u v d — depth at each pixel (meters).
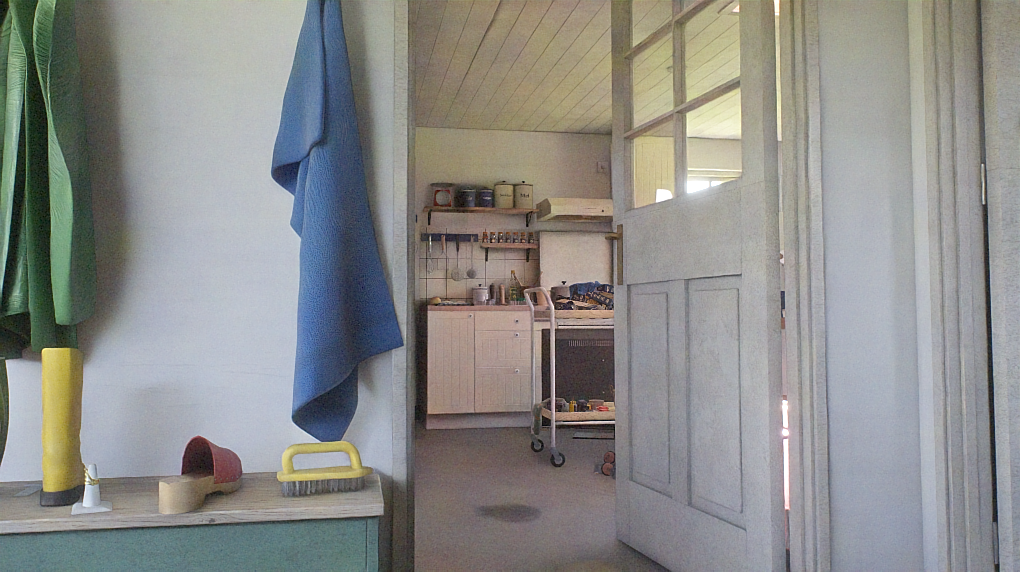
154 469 1.613
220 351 1.647
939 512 1.845
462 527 2.974
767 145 2.006
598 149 6.537
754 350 2.029
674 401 2.418
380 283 1.682
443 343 5.580
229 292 1.655
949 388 1.835
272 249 1.675
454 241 6.260
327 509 1.330
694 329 2.322
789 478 1.961
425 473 4.011
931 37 1.882
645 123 2.622
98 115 1.626
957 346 1.844
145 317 1.624
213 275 1.651
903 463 1.915
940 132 1.866
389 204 1.724
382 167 1.725
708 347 2.249
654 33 2.569
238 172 1.671
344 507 1.335
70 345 1.573
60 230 1.466
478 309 5.625
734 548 2.105
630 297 2.742
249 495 1.413
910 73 1.968
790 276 1.941
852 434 1.894
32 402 1.578
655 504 2.525
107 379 1.605
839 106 1.931
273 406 1.660
